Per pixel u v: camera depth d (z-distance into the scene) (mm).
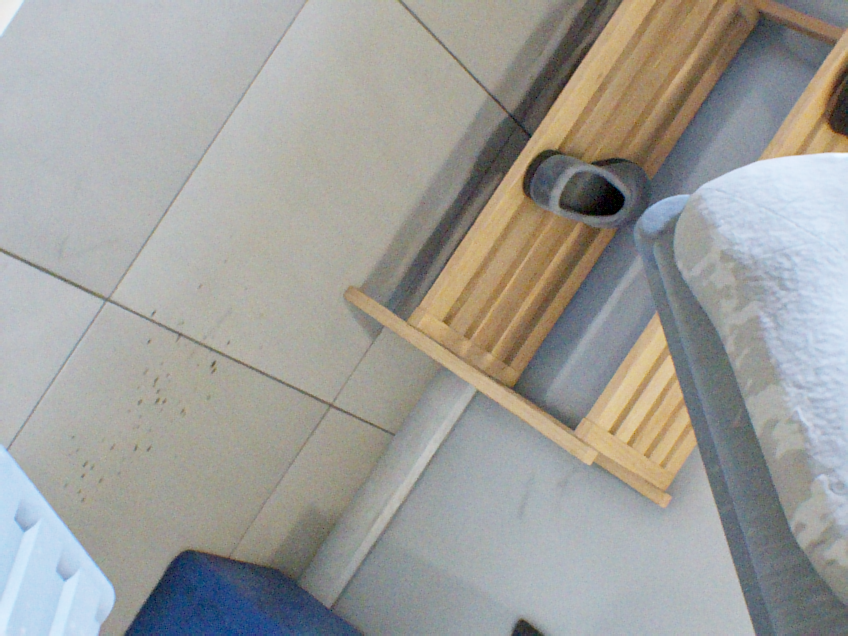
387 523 1898
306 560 1921
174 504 1647
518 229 1673
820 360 52
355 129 1551
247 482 1731
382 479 1915
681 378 59
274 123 1454
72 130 1267
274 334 1626
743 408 53
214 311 1530
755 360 54
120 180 1338
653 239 64
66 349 1397
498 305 1726
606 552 1736
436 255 1786
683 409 1623
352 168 1580
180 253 1447
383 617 1861
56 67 1220
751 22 1836
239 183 1460
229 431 1654
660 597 1685
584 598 1732
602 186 1744
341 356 1744
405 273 1756
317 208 1570
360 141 1567
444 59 1604
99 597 80
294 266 1591
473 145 1727
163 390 1533
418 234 1735
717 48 1820
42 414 1417
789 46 1833
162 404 1543
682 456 1693
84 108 1264
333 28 1448
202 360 1555
